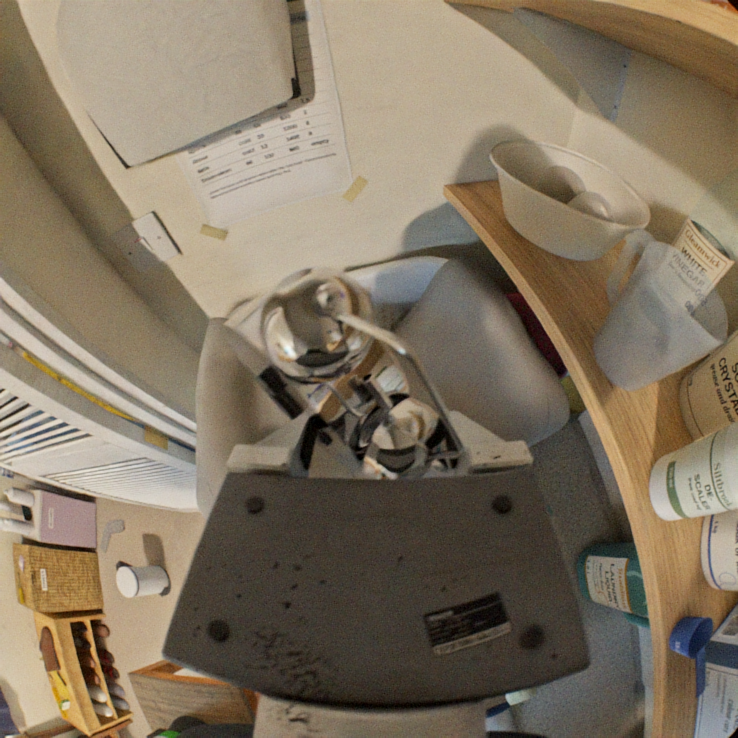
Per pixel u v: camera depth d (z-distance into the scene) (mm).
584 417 506
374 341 130
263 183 342
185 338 563
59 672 469
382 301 537
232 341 159
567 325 252
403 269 488
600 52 138
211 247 406
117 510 1416
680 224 200
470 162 368
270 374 137
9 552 722
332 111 275
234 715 279
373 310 110
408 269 488
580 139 300
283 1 128
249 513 84
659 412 192
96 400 1476
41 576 749
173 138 218
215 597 60
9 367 213
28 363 248
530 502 79
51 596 740
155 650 959
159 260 383
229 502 88
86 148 199
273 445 121
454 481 91
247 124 264
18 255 173
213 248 409
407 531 78
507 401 340
